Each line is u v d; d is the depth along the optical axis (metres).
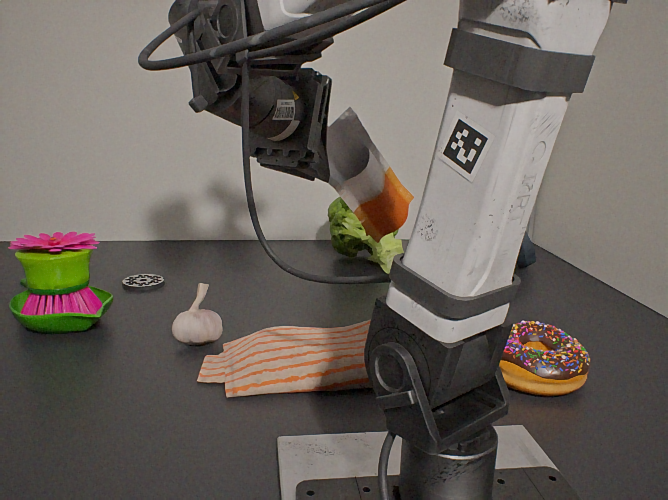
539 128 0.310
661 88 0.837
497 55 0.296
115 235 1.142
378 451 0.488
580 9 0.288
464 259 0.338
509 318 0.811
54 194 1.108
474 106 0.319
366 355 0.401
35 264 0.696
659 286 0.844
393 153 1.170
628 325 0.799
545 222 1.169
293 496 0.432
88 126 1.085
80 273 0.727
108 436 0.516
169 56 1.072
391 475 0.442
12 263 0.988
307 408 0.570
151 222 1.145
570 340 0.629
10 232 1.116
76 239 0.745
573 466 0.493
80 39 1.046
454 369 0.361
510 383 0.604
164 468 0.475
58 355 0.664
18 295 0.760
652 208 0.858
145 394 0.587
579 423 0.558
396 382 0.374
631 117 0.903
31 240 0.731
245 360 0.616
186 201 1.143
